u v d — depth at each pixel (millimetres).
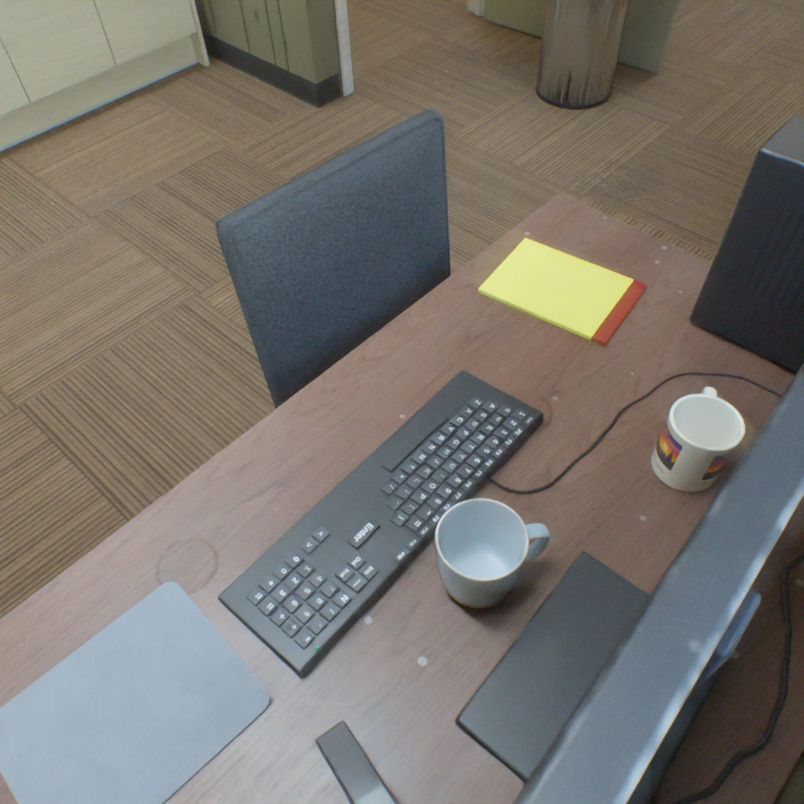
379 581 773
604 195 2439
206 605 782
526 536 714
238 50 3002
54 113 2799
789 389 413
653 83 2911
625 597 762
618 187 2465
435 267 1293
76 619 776
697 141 2633
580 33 2572
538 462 888
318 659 735
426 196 1175
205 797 663
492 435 894
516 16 3191
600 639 734
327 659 741
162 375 1972
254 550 822
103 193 2529
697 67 2985
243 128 2779
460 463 865
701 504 845
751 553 346
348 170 1037
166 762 679
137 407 1902
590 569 783
